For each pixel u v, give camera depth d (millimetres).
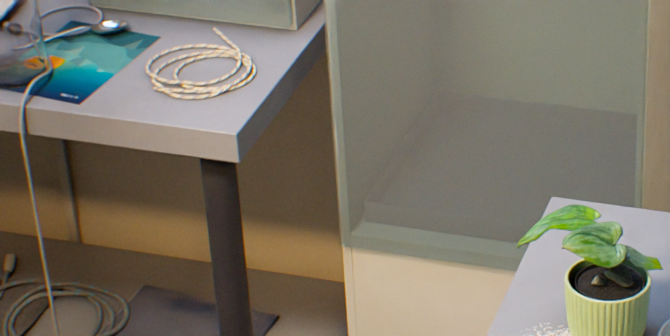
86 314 2701
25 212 2904
